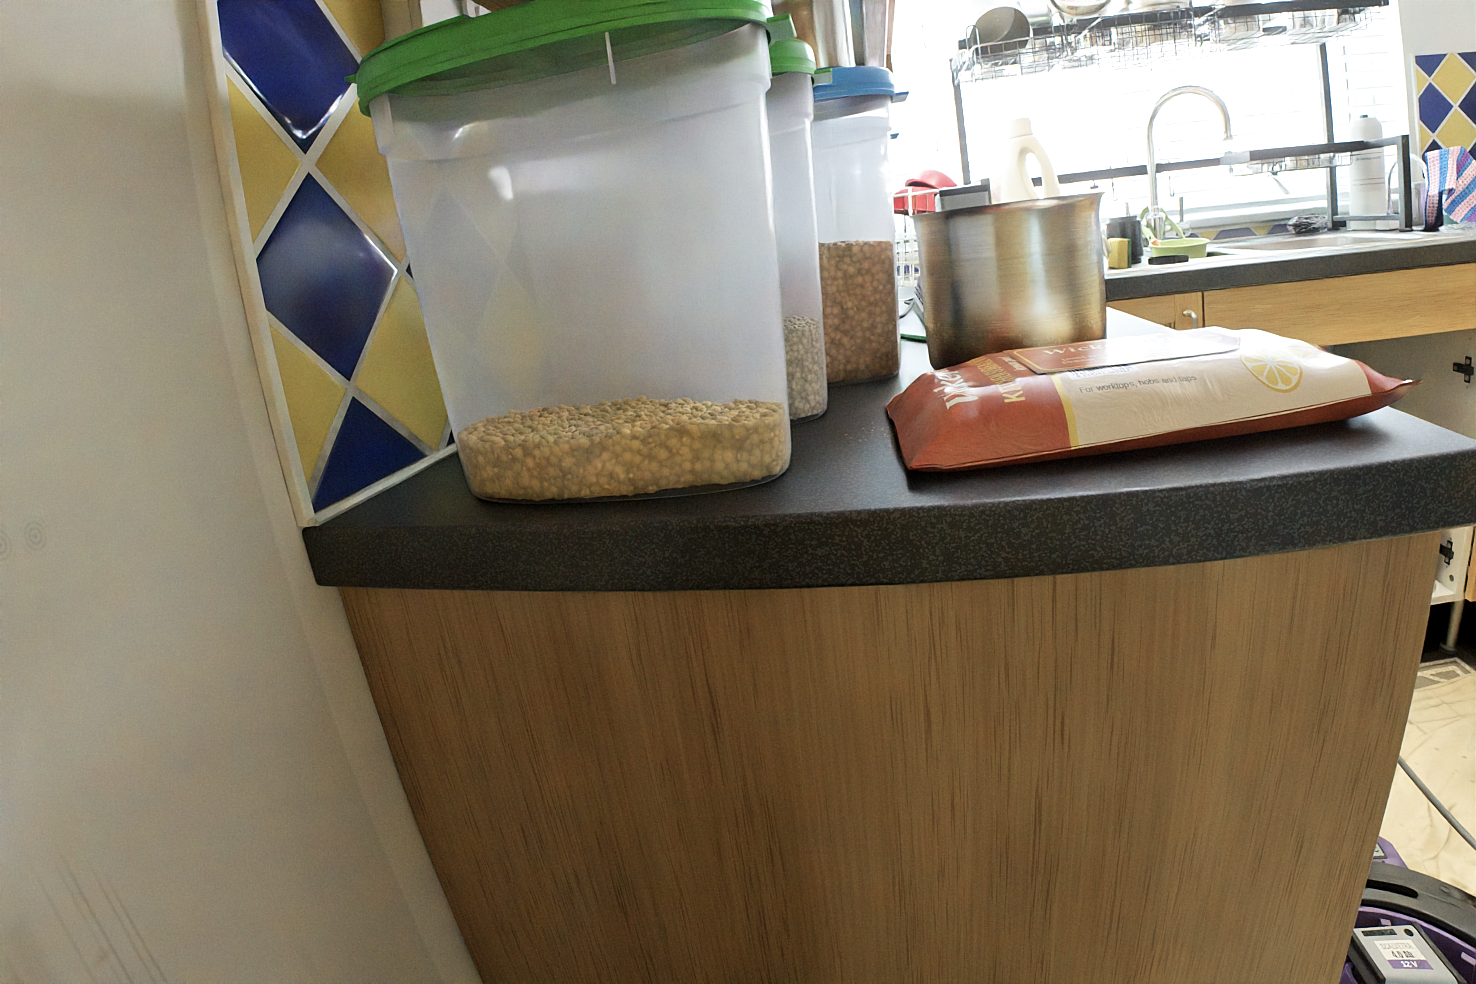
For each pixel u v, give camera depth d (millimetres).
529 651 375
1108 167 1584
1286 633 286
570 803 392
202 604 310
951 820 340
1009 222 478
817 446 411
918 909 356
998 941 350
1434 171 1128
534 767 392
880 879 357
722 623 345
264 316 360
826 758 348
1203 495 271
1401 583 270
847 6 531
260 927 298
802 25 518
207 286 335
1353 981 582
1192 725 304
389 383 459
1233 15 1254
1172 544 277
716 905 385
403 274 486
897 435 383
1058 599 307
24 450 237
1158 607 298
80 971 214
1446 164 1103
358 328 434
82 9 268
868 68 515
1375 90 1484
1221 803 307
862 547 306
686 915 392
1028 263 480
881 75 520
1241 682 295
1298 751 294
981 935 352
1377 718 282
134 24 295
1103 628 305
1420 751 945
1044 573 292
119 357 284
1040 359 375
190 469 315
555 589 345
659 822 380
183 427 314
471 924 439
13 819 206
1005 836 336
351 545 370
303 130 398
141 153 300
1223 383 309
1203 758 305
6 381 233
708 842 376
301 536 379
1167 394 312
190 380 320
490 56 310
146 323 299
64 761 229
